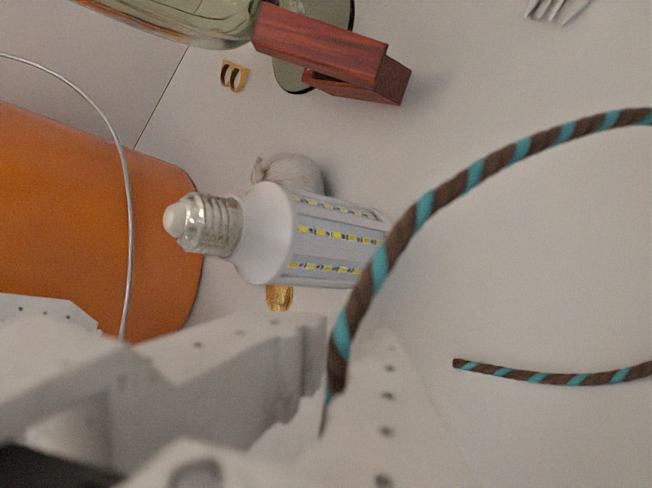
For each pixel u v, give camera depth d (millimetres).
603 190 186
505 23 225
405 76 258
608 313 180
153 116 526
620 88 185
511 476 200
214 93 428
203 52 453
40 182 311
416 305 245
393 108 270
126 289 336
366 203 278
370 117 283
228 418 76
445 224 237
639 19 183
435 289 237
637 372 167
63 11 411
